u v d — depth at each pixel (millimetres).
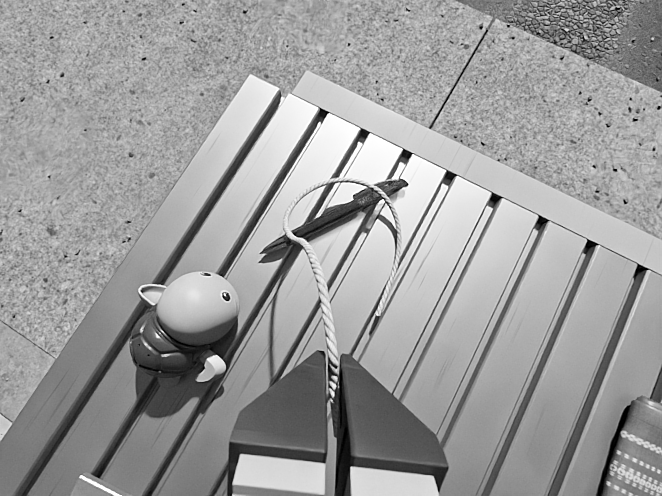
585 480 269
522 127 1233
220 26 1351
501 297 299
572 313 294
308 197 320
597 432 275
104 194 1224
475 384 285
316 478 91
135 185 1228
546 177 1194
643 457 258
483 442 276
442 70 1287
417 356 302
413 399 284
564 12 1320
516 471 271
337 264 307
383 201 330
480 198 316
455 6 1340
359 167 325
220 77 1306
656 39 1290
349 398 119
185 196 324
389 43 1316
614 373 284
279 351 294
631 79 1260
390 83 1282
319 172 325
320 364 141
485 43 1305
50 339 1129
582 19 1311
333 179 301
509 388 283
